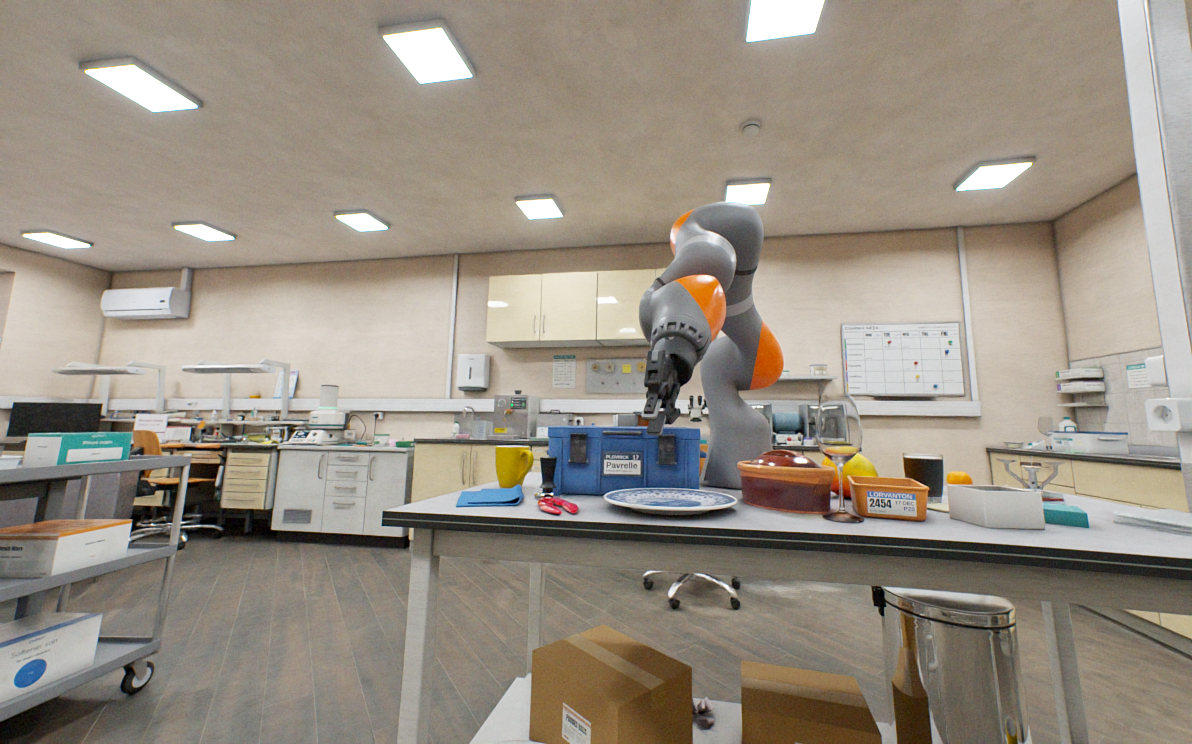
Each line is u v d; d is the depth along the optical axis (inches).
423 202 141.19
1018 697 37.78
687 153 114.06
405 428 178.07
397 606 103.41
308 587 115.06
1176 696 75.94
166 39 83.62
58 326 196.30
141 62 88.89
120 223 160.87
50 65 90.86
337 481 156.42
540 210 142.60
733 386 53.91
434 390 178.01
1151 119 42.86
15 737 62.21
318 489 157.27
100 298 209.03
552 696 43.39
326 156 117.52
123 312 200.43
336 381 186.10
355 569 129.22
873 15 75.68
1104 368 130.29
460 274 182.59
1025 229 149.18
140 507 194.13
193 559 139.11
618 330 155.20
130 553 74.02
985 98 94.31
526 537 34.37
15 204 149.12
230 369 174.47
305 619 96.55
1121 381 125.48
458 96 95.24
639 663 44.11
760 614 101.70
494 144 111.46
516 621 96.27
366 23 78.53
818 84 90.51
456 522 33.50
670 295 33.33
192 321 202.35
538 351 172.66
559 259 176.03
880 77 88.66
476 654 82.27
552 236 165.75
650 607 104.80
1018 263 148.21
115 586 117.64
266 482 158.47
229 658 81.30
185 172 126.94
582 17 76.44
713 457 53.03
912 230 155.07
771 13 73.70
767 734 39.31
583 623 95.76
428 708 34.95
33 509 115.50
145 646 71.93
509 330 162.07
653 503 37.21
